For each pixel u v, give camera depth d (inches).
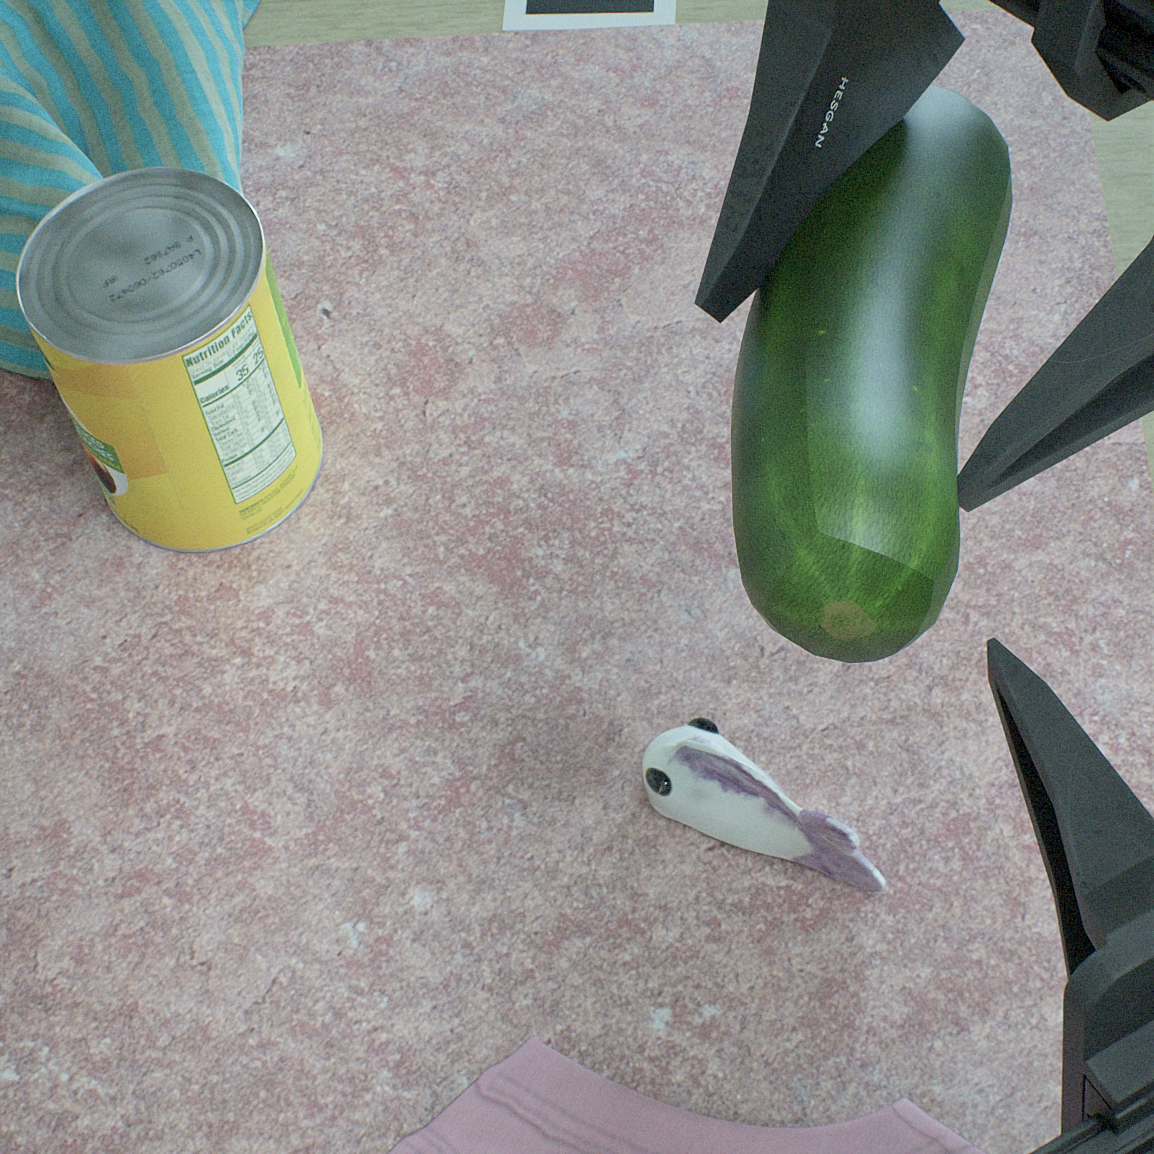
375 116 31.93
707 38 32.28
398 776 26.00
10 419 29.40
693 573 27.22
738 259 16.22
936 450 14.85
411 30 32.98
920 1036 23.76
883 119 16.87
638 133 31.34
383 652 26.95
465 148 31.44
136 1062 24.30
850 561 14.08
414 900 25.11
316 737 26.38
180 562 27.92
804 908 24.68
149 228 25.69
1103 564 26.83
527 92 31.96
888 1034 23.80
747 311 29.41
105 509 28.46
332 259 30.49
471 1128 23.51
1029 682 13.71
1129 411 15.20
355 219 30.86
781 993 24.16
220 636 27.26
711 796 24.83
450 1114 23.62
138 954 25.01
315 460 28.30
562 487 28.08
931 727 25.80
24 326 29.99
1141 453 27.67
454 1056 24.06
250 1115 23.86
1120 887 12.04
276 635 27.21
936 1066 23.56
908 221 16.39
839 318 15.58
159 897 25.38
